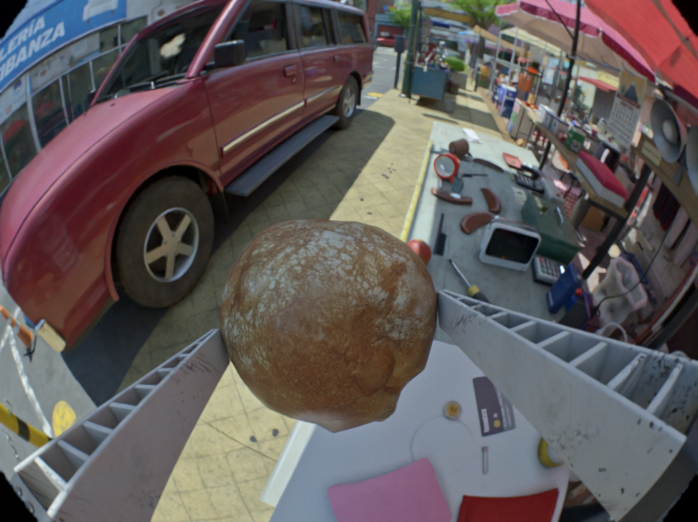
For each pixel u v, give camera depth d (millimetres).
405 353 100
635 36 549
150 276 1152
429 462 234
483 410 288
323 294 88
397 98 4858
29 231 428
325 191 2299
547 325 60
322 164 2641
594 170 536
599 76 6133
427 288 105
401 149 3004
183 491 719
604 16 651
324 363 85
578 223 2021
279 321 87
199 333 1329
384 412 105
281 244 101
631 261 1516
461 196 976
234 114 1368
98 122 808
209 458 876
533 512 157
